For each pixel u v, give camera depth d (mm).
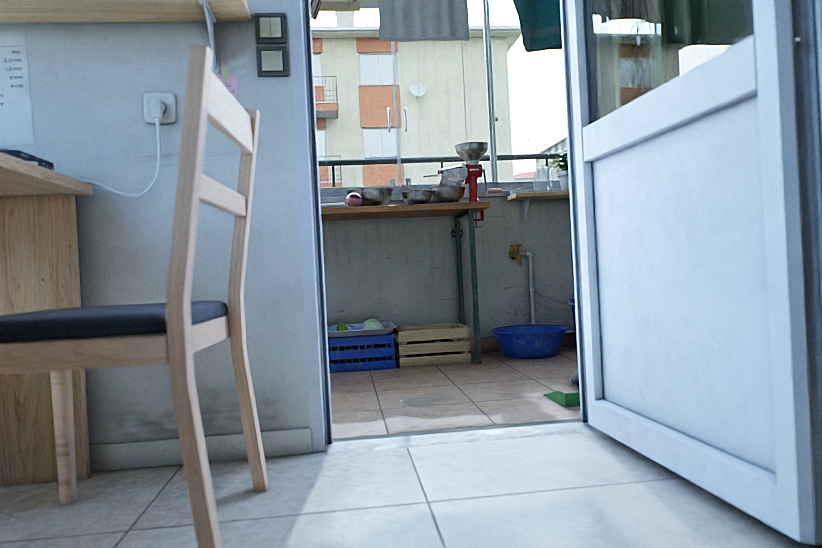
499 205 3389
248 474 1487
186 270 972
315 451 1642
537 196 3242
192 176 971
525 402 2102
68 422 1350
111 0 1455
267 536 1128
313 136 1695
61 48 1568
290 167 1635
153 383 1595
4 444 1492
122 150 1586
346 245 3293
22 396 1497
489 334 3383
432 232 3347
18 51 1556
